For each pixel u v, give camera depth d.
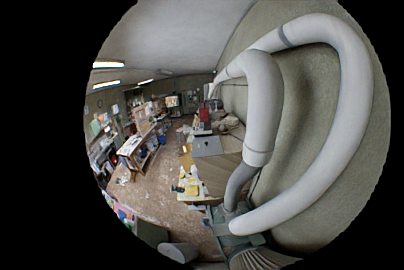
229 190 0.298
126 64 0.509
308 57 0.178
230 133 0.652
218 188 0.598
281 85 0.148
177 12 0.239
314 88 0.193
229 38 0.984
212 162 0.462
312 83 0.196
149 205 0.537
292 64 0.251
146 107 1.729
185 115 5.470
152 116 2.101
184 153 0.909
